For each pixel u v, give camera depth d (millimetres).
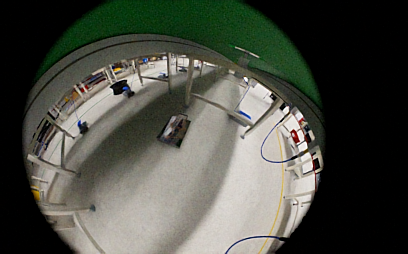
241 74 299
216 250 192
